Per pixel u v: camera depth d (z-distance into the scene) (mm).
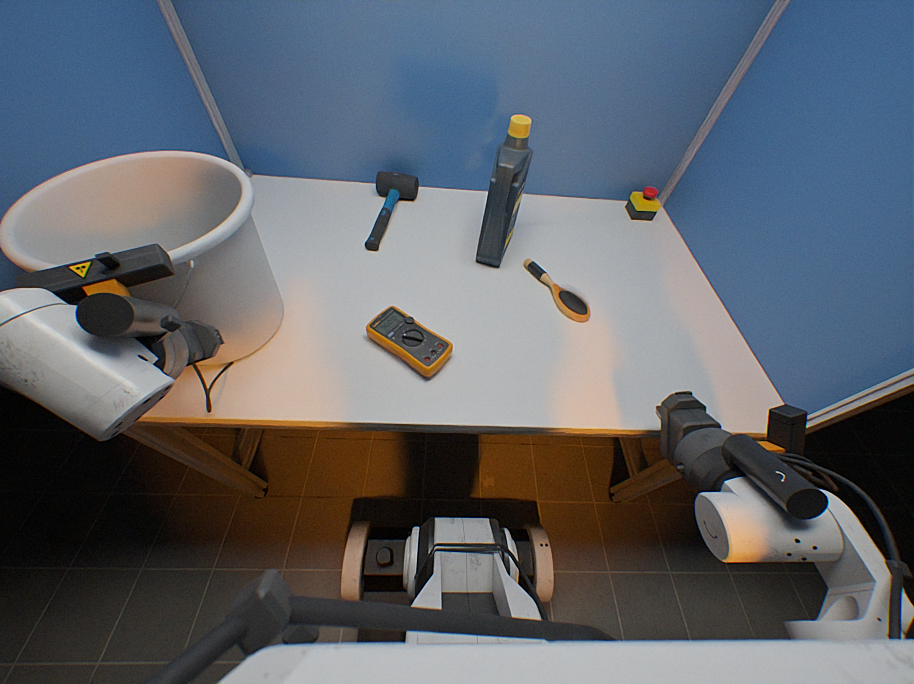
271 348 677
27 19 498
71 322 265
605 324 783
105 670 897
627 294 848
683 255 960
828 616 321
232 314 566
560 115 907
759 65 781
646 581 1106
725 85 850
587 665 58
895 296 531
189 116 819
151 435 681
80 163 579
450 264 864
